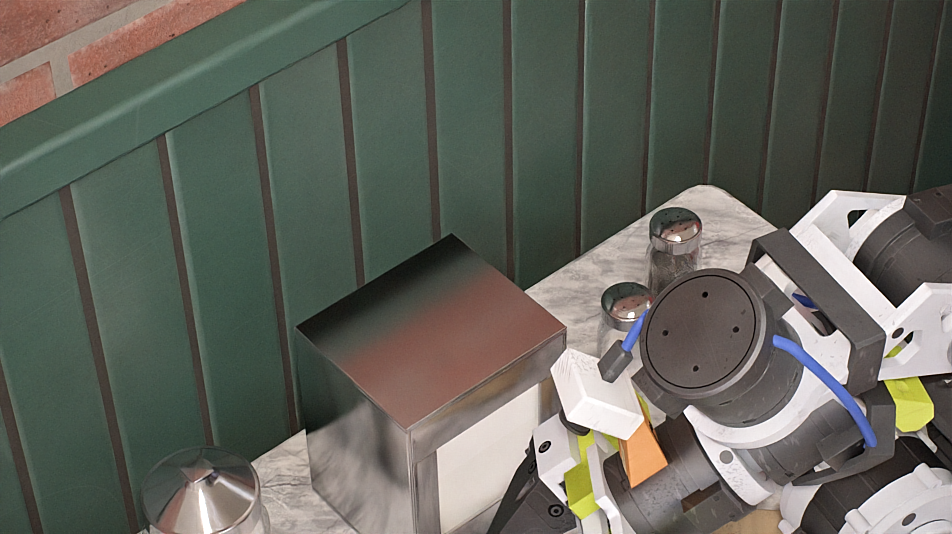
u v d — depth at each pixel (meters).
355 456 1.323
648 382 1.000
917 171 1.927
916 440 1.172
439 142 1.455
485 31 1.423
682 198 1.588
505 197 1.540
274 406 1.493
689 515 1.056
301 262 1.428
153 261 1.333
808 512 1.164
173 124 1.245
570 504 1.080
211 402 1.446
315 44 1.287
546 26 1.462
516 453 1.355
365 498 1.343
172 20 1.254
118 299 1.331
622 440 1.062
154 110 1.229
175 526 1.236
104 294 1.320
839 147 1.811
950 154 1.949
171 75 1.231
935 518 1.148
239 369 1.446
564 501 1.145
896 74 1.808
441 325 1.300
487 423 1.311
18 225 1.242
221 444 1.478
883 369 1.016
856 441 1.040
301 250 1.421
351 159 1.406
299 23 1.268
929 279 1.033
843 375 1.003
